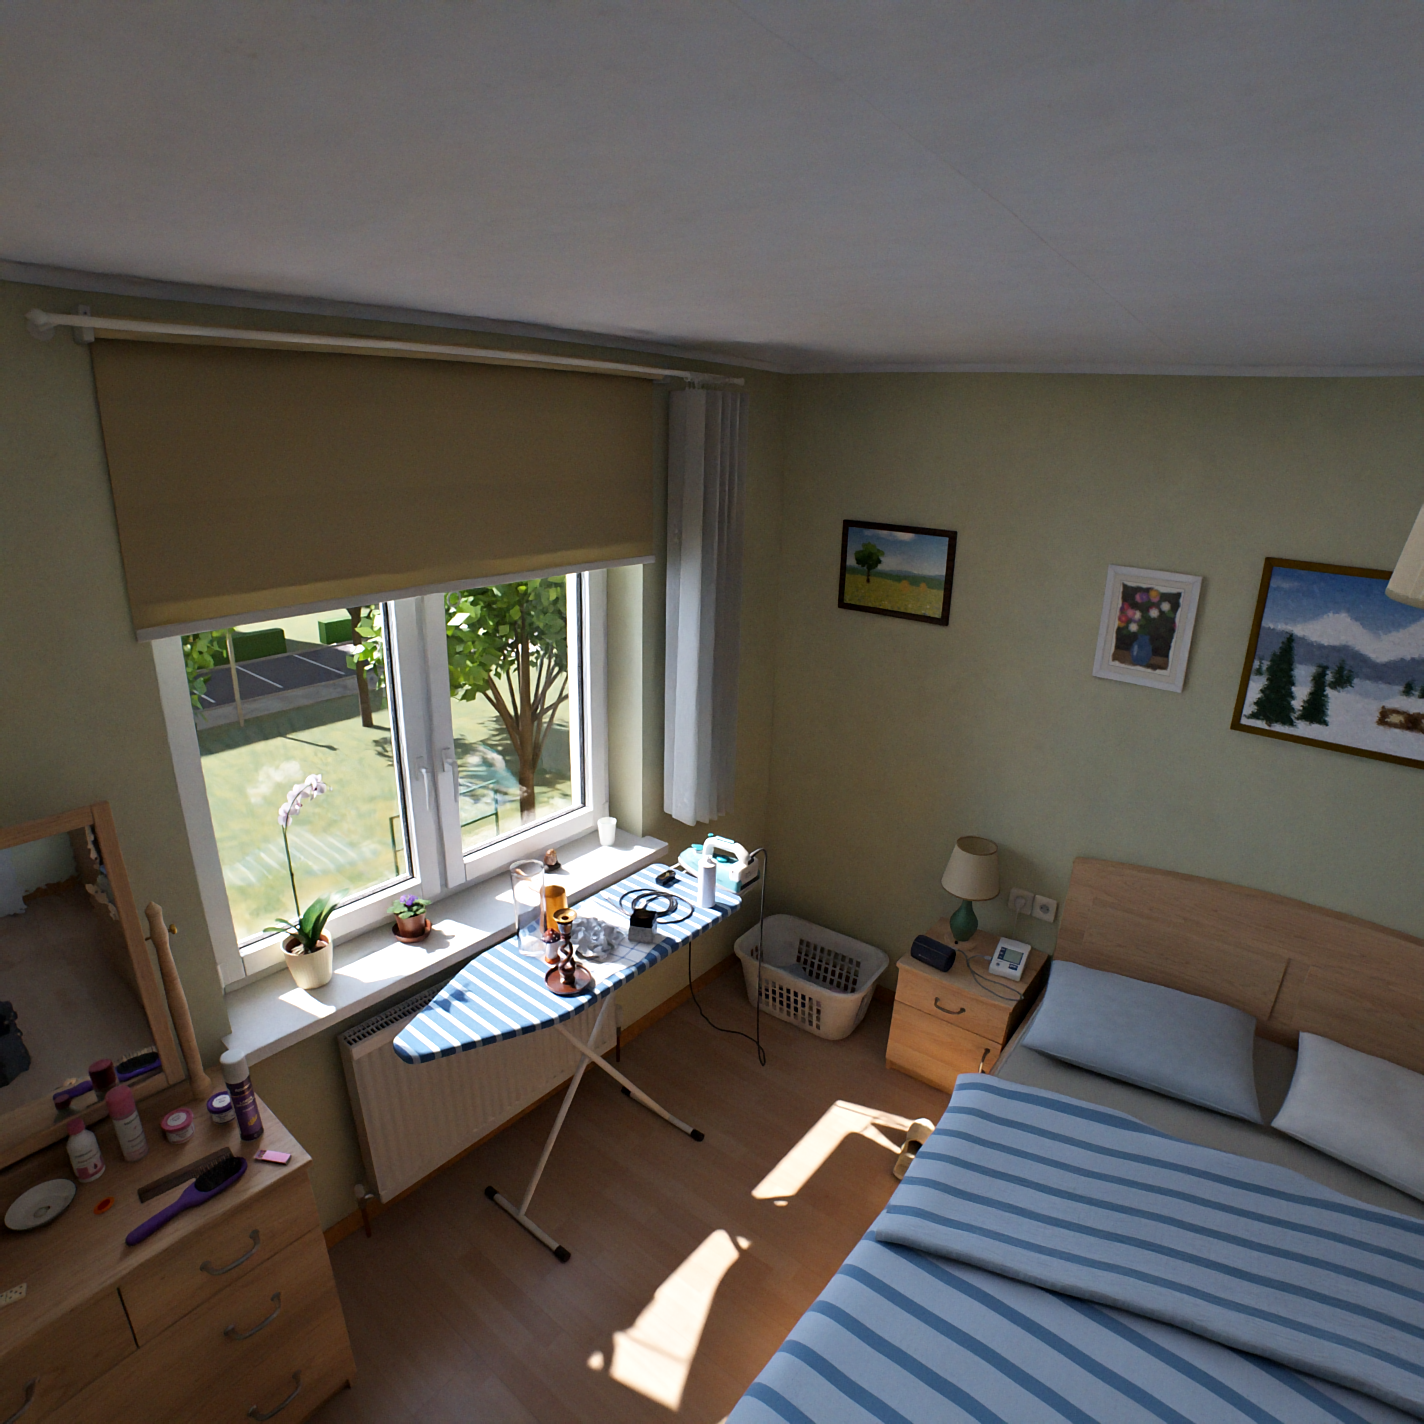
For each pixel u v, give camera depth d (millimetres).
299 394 1655
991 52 564
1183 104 626
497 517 2128
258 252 1207
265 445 1624
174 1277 1391
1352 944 2164
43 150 781
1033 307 1545
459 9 528
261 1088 1930
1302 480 2051
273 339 1457
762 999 3272
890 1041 2912
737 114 703
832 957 3396
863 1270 1630
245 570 1648
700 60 599
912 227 1049
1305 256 1027
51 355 1308
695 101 677
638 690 2763
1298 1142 1949
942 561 2781
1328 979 2218
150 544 1491
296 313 1616
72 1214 1406
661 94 664
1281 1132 1982
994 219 983
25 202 942
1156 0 490
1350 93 599
